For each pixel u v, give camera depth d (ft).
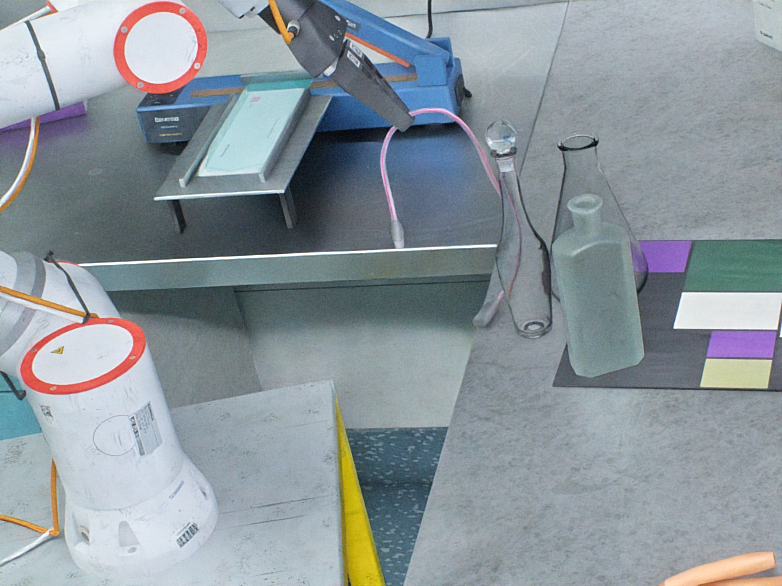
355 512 6.027
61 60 4.410
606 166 6.315
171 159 7.036
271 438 5.603
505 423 5.079
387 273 6.142
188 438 5.688
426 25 7.749
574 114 6.723
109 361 4.894
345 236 6.221
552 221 6.043
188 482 5.175
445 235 6.095
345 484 5.955
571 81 6.981
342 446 5.863
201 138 6.686
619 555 4.496
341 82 4.978
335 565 5.002
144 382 4.927
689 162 6.227
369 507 9.494
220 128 6.722
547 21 7.541
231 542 5.180
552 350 5.360
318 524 5.178
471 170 6.480
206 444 5.640
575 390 5.157
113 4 4.486
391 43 6.693
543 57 7.228
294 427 5.632
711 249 5.677
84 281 5.431
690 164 6.213
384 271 6.139
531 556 4.555
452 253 6.034
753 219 5.810
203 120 6.826
